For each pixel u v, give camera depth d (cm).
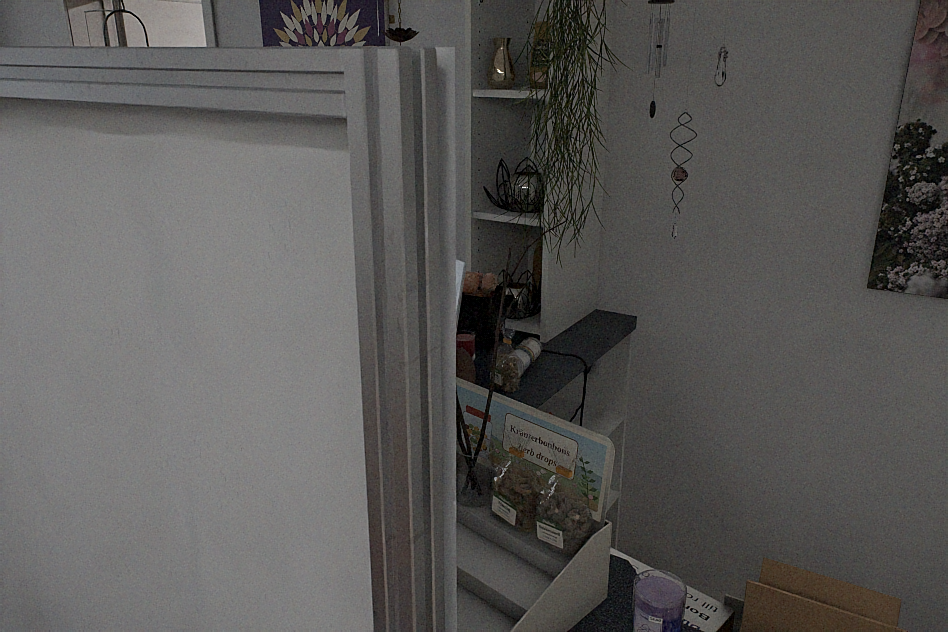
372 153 45.1
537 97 176.5
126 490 82.6
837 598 109.3
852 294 193.5
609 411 237.6
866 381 197.6
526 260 239.5
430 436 51.9
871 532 208.0
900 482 200.3
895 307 189.2
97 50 54.9
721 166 201.7
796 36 184.1
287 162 56.2
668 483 237.0
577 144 200.1
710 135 201.0
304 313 59.7
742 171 199.2
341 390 60.5
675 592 90.3
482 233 213.2
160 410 76.9
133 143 66.4
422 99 44.5
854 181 186.1
